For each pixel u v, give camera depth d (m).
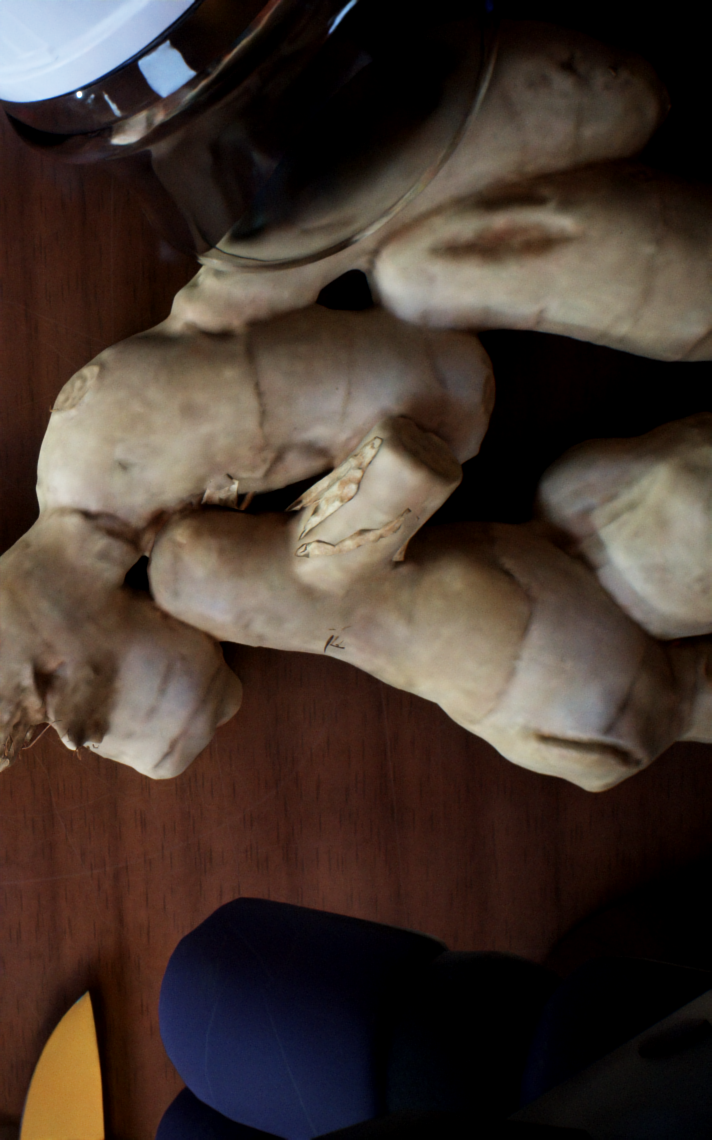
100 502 0.241
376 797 0.277
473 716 0.240
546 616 0.230
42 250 0.267
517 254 0.227
